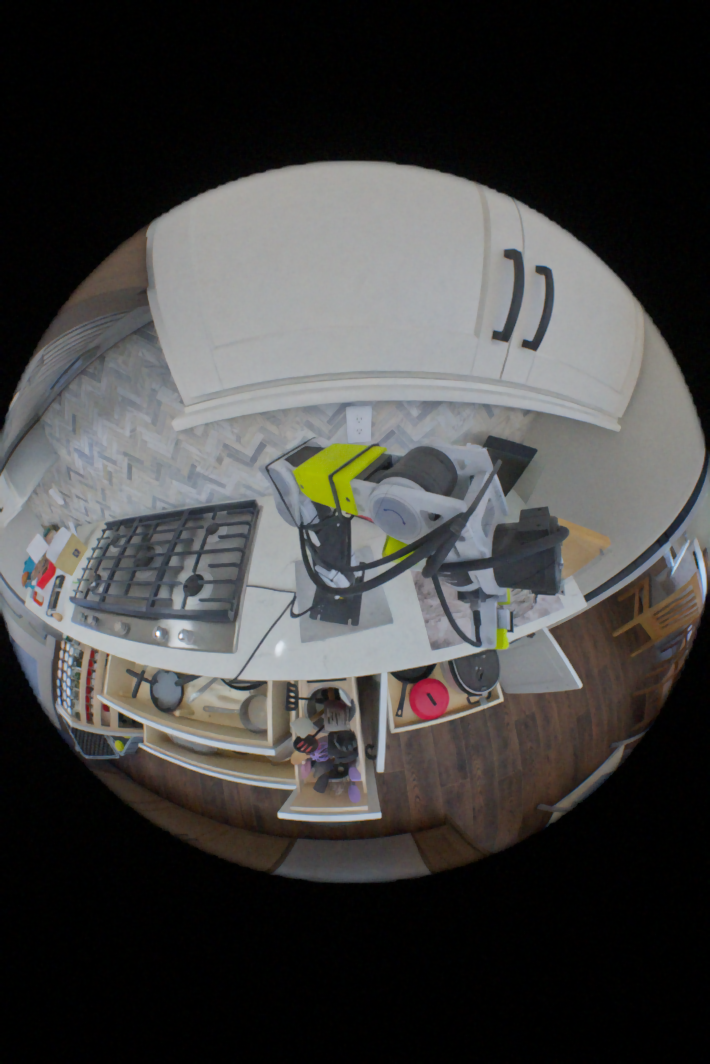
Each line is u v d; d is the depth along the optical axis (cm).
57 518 66.5
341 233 12.1
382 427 64.8
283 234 11.3
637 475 28.5
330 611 50.6
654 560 24.9
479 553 11.9
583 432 44.4
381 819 53.4
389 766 77.3
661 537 22.8
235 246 11.1
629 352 15.3
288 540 68.0
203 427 56.3
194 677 64.9
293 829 46.2
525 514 12.6
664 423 15.3
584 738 55.0
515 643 77.7
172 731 41.1
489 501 15.2
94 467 54.5
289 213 8.8
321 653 46.2
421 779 70.0
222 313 17.5
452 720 91.3
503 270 13.5
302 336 21.2
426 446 16.3
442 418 63.5
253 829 40.8
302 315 19.8
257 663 44.2
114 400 40.5
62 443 40.4
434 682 87.1
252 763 64.6
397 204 8.3
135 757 53.1
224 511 76.7
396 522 14.8
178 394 46.7
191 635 45.2
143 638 44.2
